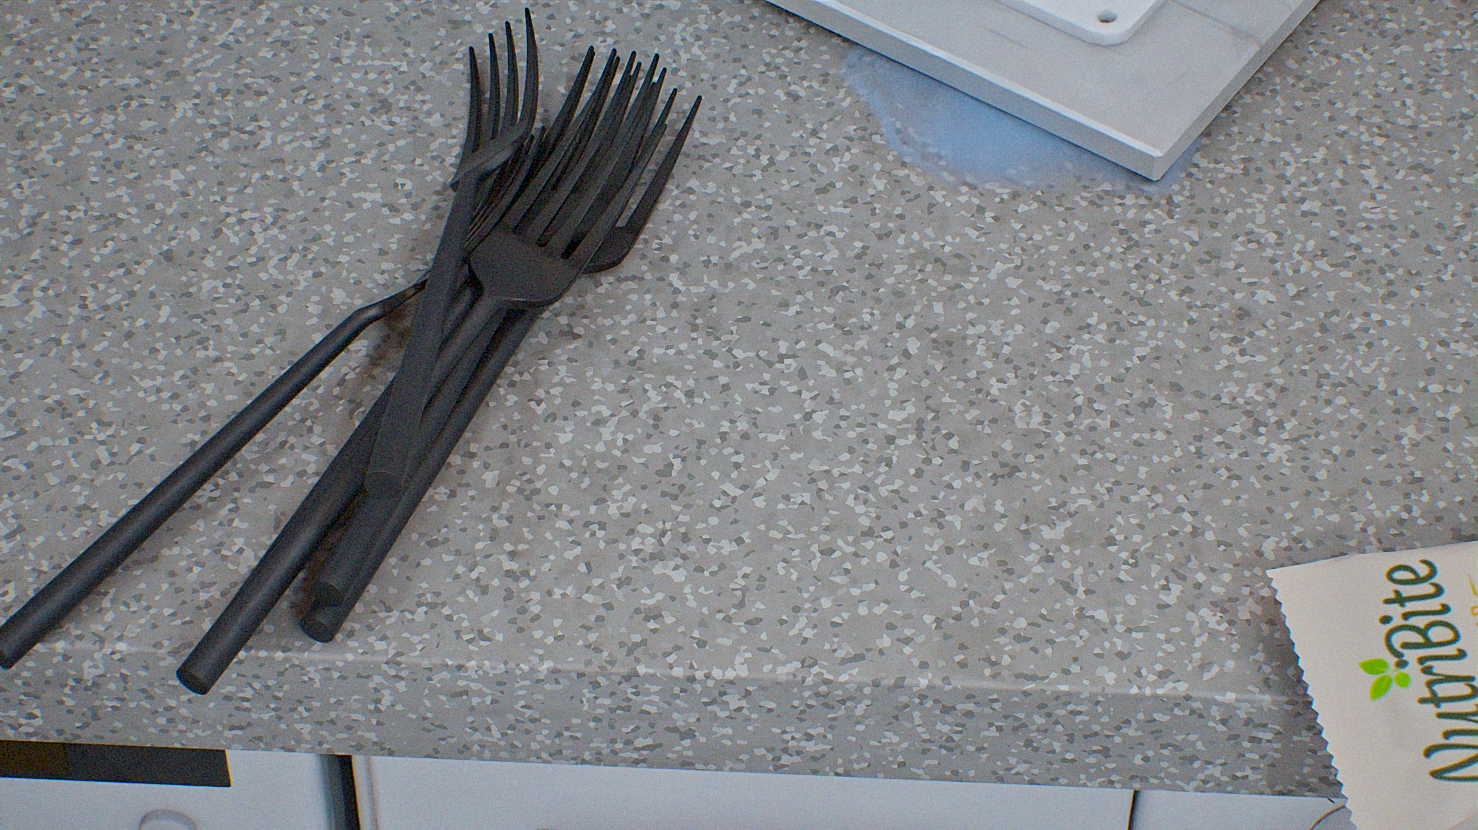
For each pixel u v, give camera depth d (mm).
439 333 852
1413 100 964
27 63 969
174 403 881
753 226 928
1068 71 951
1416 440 877
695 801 953
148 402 882
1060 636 832
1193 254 922
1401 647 802
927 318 905
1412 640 802
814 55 975
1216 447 875
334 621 824
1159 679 824
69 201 931
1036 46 958
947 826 956
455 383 867
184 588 840
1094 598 841
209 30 979
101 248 919
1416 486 866
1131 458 872
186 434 874
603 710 836
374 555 838
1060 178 941
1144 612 838
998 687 823
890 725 835
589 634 831
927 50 958
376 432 848
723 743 844
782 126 955
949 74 959
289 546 826
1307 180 942
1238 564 848
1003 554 850
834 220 929
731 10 988
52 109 956
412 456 849
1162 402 885
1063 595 841
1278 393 888
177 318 902
